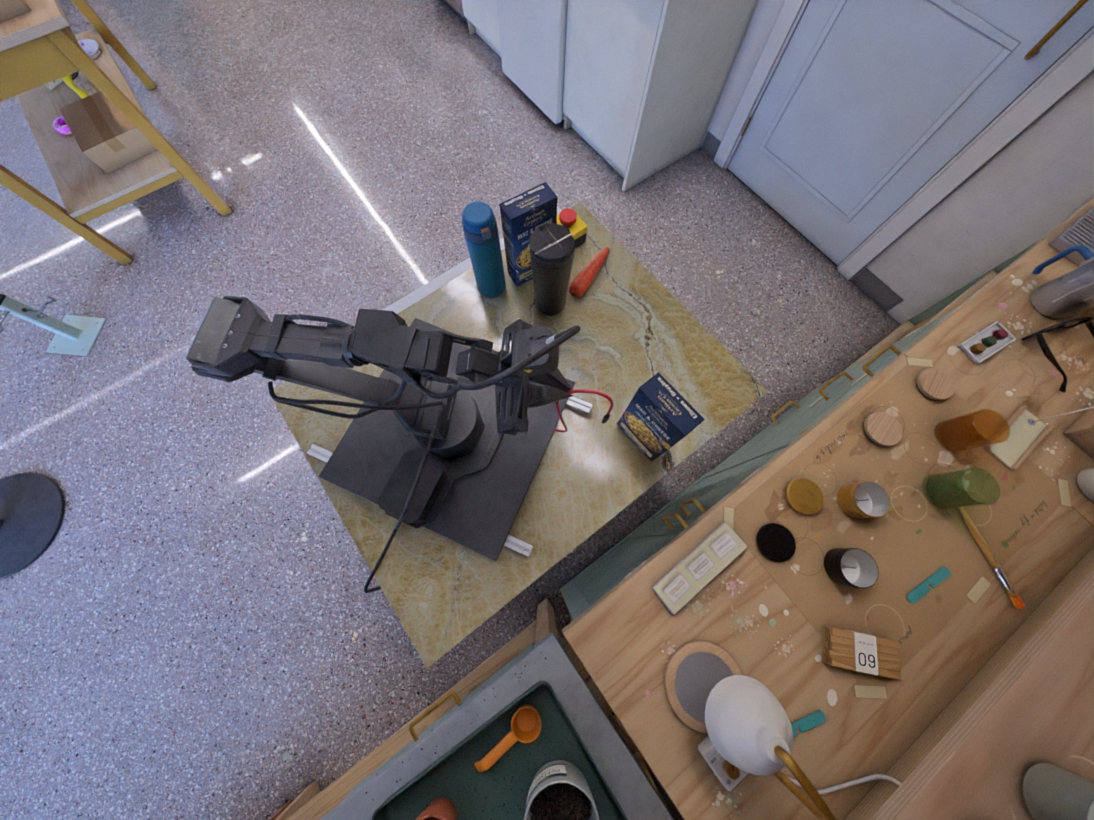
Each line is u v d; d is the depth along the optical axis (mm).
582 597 1038
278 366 590
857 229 1875
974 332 973
